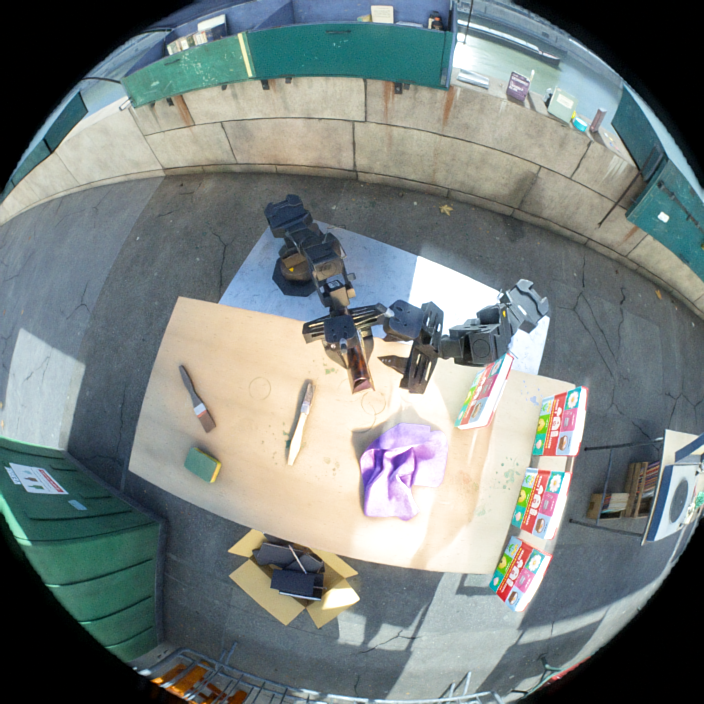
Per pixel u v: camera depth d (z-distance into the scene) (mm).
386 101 1347
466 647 1168
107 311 1831
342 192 1994
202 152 1921
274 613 1141
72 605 444
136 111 1409
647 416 1489
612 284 1766
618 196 1302
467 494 775
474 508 762
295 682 1110
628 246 1629
